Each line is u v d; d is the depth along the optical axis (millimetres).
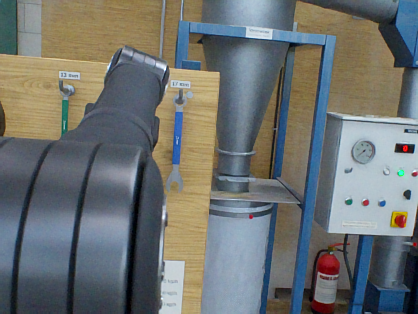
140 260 167
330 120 1852
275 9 1773
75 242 162
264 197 1955
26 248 158
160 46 2672
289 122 2879
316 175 1807
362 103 2905
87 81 893
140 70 496
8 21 3913
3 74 874
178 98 864
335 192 1781
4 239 158
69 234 161
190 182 957
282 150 2352
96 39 2655
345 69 2848
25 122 897
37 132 903
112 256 160
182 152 942
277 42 1824
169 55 2718
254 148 2889
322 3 1859
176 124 890
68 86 860
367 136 1748
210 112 932
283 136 2337
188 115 928
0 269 156
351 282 1920
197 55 2735
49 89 889
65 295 158
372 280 2265
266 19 1766
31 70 878
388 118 1791
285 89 2289
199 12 2686
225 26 1654
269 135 2882
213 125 938
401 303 2220
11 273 156
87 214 165
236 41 1788
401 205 1822
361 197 1797
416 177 1804
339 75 2852
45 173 173
